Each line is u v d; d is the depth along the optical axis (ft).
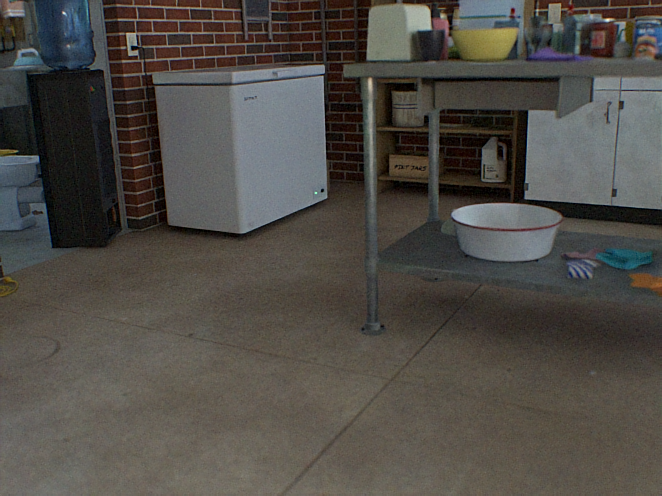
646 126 11.344
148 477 5.326
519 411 6.101
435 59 6.854
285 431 5.913
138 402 6.476
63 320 8.525
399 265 7.530
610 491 4.971
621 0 12.756
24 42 20.448
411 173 14.649
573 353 7.183
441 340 7.610
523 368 6.896
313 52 16.054
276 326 8.141
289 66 12.790
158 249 11.438
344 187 15.873
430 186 9.213
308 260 10.592
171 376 6.975
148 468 5.442
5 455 5.666
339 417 6.108
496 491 5.025
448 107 7.438
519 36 7.301
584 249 7.849
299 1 15.881
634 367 6.828
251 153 11.645
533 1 13.402
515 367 6.924
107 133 11.770
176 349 7.601
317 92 13.370
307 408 6.278
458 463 5.379
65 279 10.073
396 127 14.487
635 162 11.570
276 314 8.505
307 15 15.866
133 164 12.260
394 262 7.611
